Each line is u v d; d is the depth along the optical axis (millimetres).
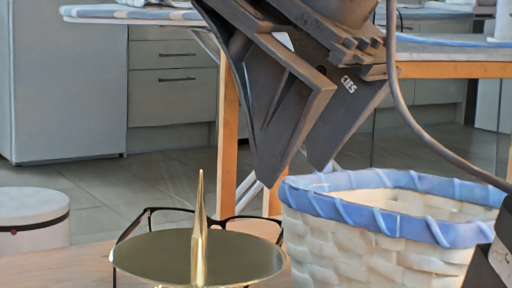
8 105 4009
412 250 567
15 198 2084
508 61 1866
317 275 635
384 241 577
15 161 4003
